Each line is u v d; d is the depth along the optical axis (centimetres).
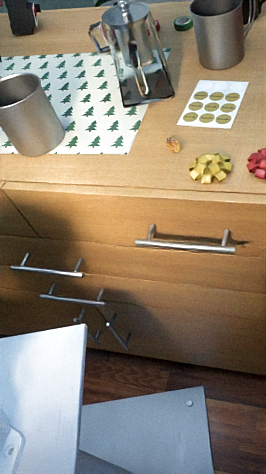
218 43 77.0
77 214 70.9
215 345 110.0
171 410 127.7
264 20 91.5
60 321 120.0
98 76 87.0
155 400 130.3
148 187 64.1
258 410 125.1
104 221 71.0
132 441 123.8
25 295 108.4
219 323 97.2
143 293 92.1
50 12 112.2
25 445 56.3
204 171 62.2
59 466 54.0
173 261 77.5
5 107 64.0
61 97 83.9
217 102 74.7
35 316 120.9
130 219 68.8
